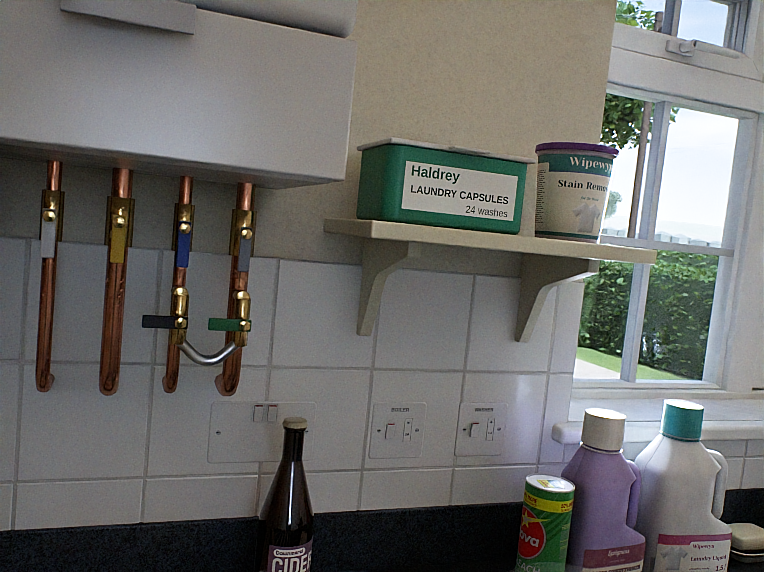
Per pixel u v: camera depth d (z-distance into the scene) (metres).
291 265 0.915
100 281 0.835
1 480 0.821
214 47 0.583
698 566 1.021
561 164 0.893
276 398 0.929
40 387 0.766
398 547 1.012
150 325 0.732
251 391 0.915
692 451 1.014
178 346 0.768
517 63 1.008
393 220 0.789
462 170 0.809
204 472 0.905
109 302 0.769
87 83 0.552
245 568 0.933
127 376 0.858
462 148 0.787
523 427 1.074
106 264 0.772
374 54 0.931
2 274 0.797
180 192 0.788
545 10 1.015
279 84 0.606
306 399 0.944
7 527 0.829
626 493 0.952
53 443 0.836
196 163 0.619
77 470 0.849
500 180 0.828
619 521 0.952
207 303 0.882
